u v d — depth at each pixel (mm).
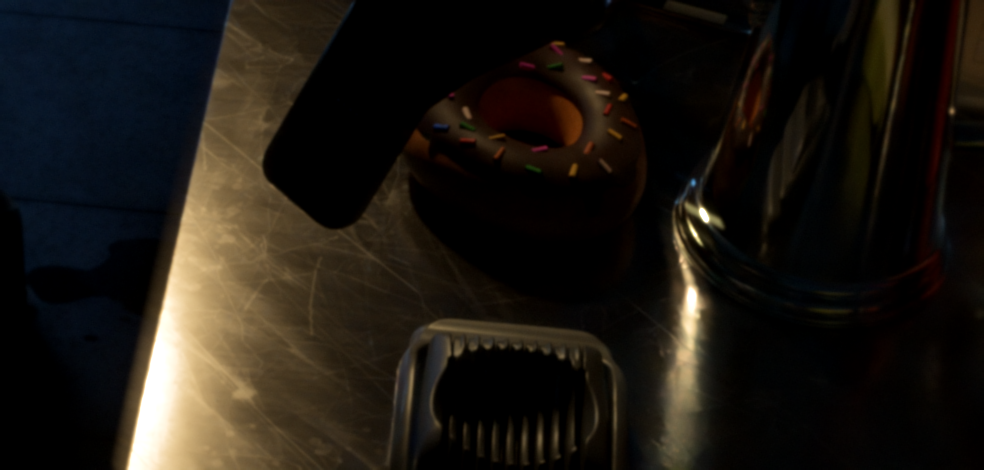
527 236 858
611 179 854
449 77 683
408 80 684
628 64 966
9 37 2283
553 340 803
